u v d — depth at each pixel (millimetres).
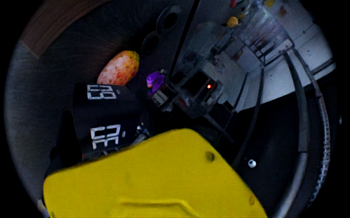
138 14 95
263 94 2291
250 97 2963
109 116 65
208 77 2046
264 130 1556
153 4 93
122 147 2034
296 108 874
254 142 1634
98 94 68
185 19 185
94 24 60
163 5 106
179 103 2317
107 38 92
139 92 92
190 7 150
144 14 102
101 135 65
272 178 684
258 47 819
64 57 54
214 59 3344
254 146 1559
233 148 2148
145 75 280
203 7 175
